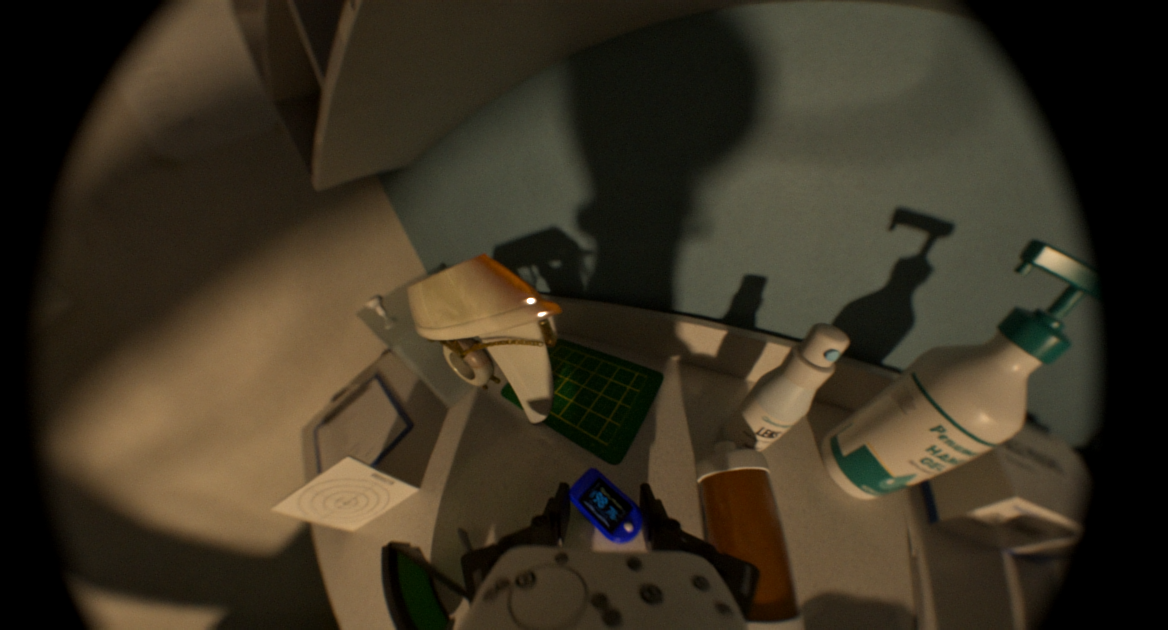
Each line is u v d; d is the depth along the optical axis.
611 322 0.275
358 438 0.247
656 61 0.091
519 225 0.271
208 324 0.162
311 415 0.350
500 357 0.155
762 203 0.126
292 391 0.309
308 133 0.136
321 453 0.235
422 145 0.214
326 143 0.108
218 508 0.178
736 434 0.156
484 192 0.256
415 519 0.167
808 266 0.133
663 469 0.171
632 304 0.272
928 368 0.057
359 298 0.393
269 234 0.211
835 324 0.143
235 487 0.212
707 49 0.071
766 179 0.113
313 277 0.301
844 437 0.115
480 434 0.229
